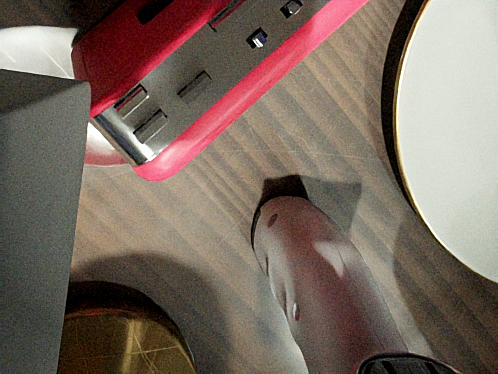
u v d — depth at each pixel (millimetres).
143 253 293
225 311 308
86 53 243
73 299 288
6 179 52
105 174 283
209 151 294
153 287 297
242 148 298
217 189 297
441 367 212
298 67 299
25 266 62
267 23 198
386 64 310
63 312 82
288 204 292
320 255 254
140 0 254
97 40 248
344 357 221
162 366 289
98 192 284
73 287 287
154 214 292
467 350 345
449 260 335
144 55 195
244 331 312
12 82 64
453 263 336
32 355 70
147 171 198
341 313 233
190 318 304
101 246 288
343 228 317
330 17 203
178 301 301
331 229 270
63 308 81
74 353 277
